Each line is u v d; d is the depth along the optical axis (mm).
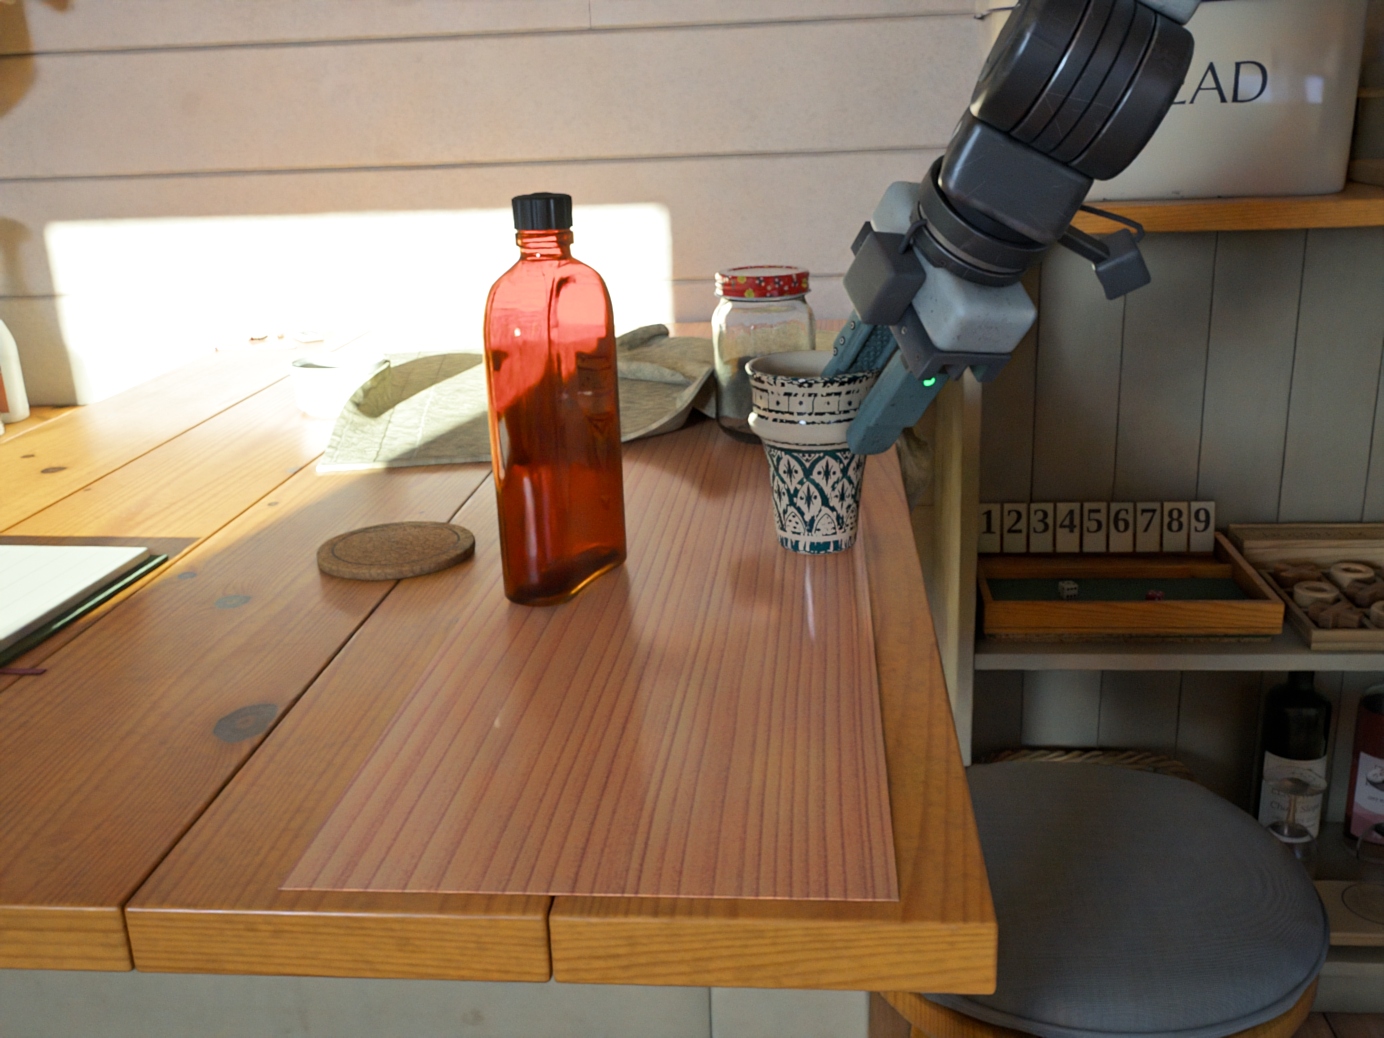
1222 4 1180
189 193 1608
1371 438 1565
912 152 1521
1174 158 1224
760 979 449
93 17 1555
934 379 695
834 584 735
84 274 1652
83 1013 545
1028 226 614
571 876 470
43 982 542
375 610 727
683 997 517
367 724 592
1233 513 1604
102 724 602
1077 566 1513
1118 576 1510
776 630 676
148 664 666
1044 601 1383
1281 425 1567
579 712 594
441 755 560
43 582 758
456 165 1573
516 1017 526
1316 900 891
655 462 991
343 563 783
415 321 1633
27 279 1660
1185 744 1702
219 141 1586
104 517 911
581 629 687
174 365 1678
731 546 803
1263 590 1392
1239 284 1522
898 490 903
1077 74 555
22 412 1620
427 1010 529
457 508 902
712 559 782
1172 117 1213
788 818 502
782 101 1516
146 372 1684
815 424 740
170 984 536
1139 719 1697
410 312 1630
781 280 980
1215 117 1210
